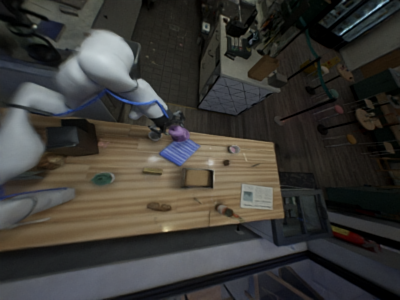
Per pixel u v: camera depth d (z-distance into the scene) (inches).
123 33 68.85
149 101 11.88
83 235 22.02
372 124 105.67
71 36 37.31
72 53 34.01
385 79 157.41
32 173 20.94
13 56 29.13
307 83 150.48
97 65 7.36
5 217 12.24
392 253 44.18
